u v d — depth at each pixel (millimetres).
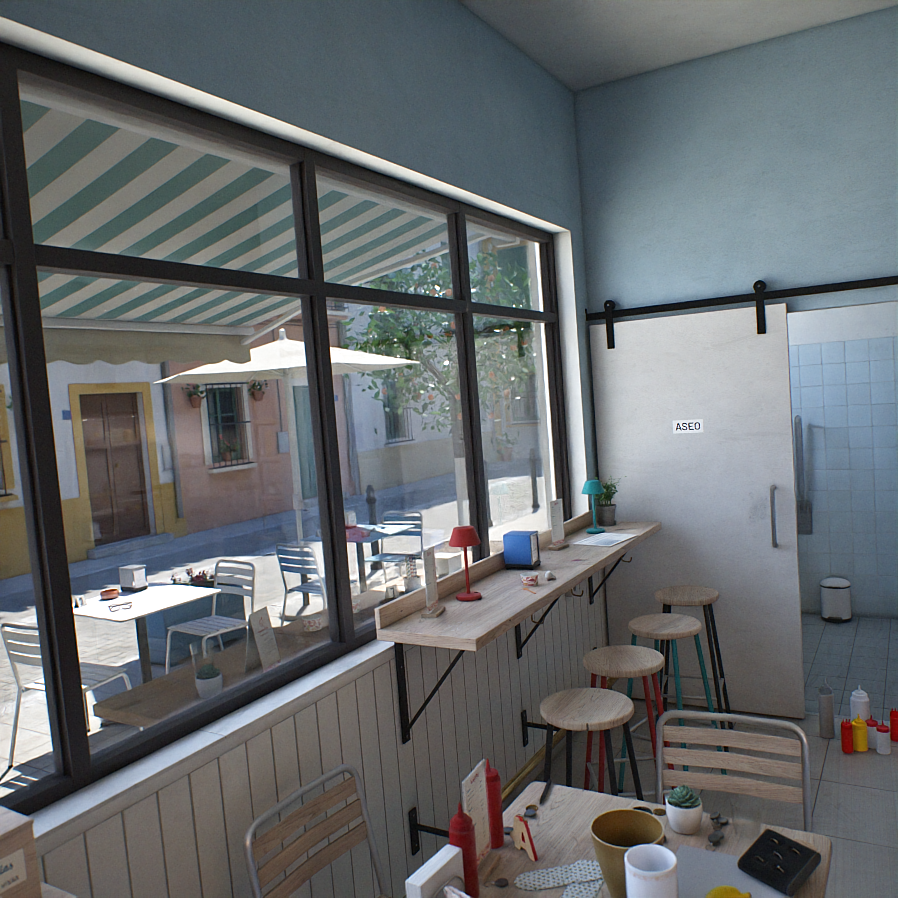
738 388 4077
